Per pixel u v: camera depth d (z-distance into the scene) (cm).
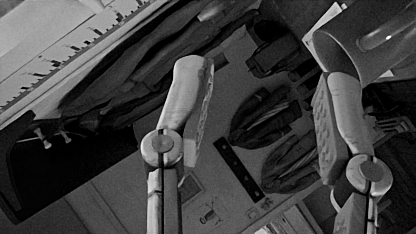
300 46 188.0
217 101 284.8
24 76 84.8
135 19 99.0
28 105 104.7
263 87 279.5
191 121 10.4
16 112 104.5
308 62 264.2
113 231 288.4
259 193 286.3
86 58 101.7
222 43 178.2
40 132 123.7
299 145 278.2
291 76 275.2
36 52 77.7
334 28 35.7
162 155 9.5
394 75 49.7
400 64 46.6
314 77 266.6
